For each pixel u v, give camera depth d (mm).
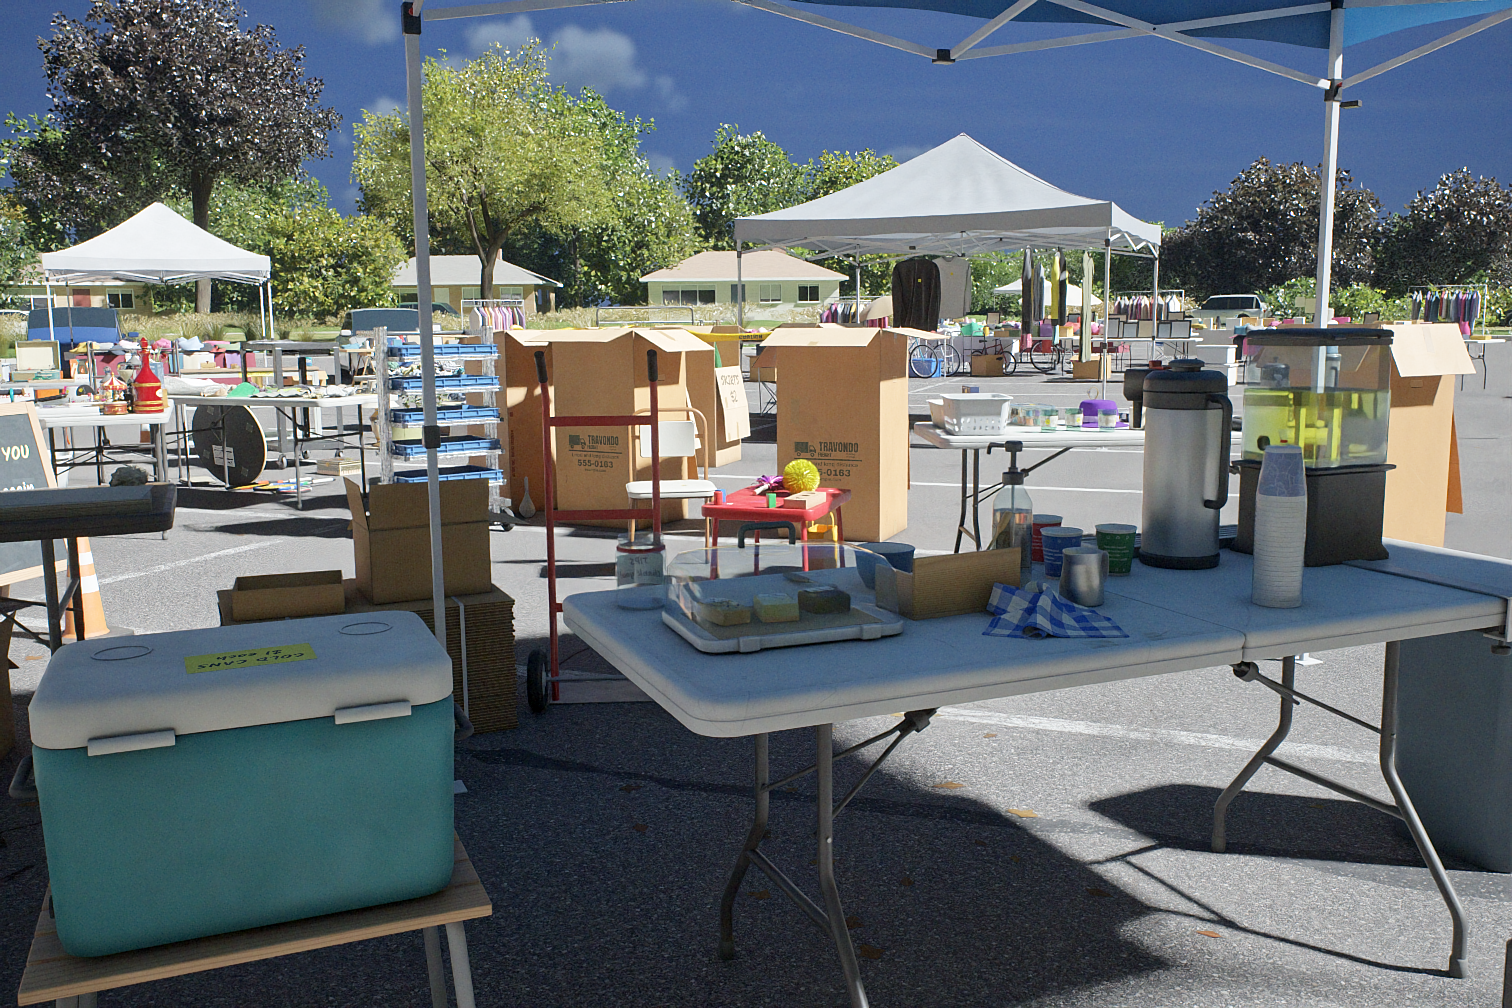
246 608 3634
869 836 3092
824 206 13004
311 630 2002
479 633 3842
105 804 1675
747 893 2791
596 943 2579
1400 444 6167
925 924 2645
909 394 20270
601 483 7675
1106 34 3944
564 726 3950
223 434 9561
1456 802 2923
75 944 1697
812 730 3886
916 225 12175
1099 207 11487
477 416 7466
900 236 15885
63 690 1691
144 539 7446
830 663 1869
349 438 13690
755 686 1757
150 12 43067
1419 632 2174
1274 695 4196
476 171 42637
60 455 9990
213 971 2489
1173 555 2524
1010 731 3858
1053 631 2014
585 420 4058
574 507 7807
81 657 1857
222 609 3788
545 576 6251
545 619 5357
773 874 2250
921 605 2125
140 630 5247
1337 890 2785
